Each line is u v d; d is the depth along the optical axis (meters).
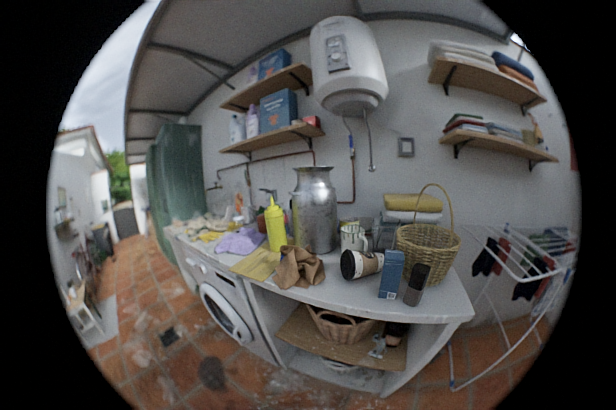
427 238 0.405
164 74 0.617
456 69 0.312
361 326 0.430
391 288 0.287
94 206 1.445
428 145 0.629
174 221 1.151
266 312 0.562
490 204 0.509
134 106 0.724
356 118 0.758
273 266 0.468
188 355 0.595
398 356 0.408
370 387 0.479
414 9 0.261
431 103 0.553
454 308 0.206
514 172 0.375
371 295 0.317
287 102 0.730
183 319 0.936
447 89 0.458
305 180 0.499
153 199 1.573
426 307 0.240
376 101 0.517
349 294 0.332
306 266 0.391
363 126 0.755
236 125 0.928
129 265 1.496
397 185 0.755
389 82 0.617
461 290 0.244
